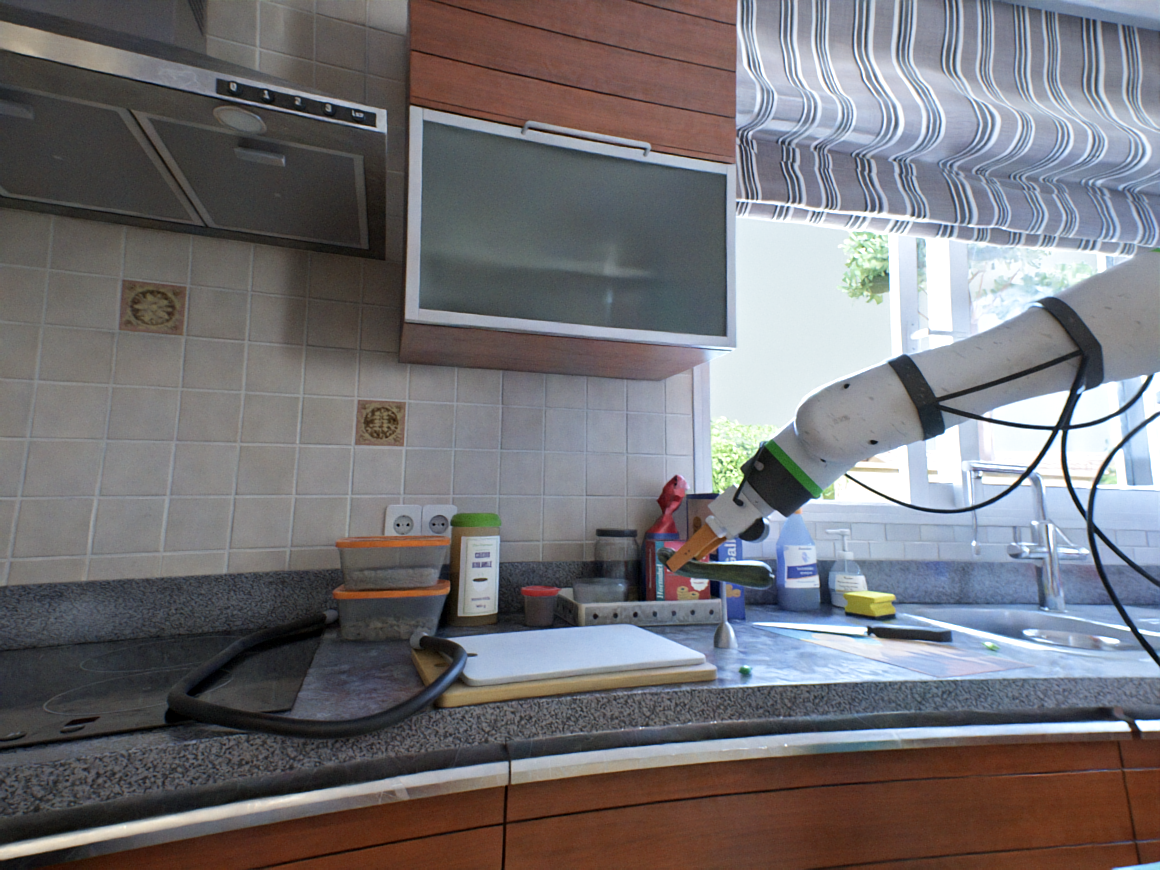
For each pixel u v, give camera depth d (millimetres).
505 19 1166
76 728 727
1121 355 713
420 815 756
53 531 1190
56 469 1202
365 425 1351
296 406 1319
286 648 1055
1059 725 1003
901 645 1152
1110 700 1028
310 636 1138
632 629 1086
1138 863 1030
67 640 1162
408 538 1209
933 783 950
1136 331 702
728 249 1243
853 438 789
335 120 912
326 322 1355
